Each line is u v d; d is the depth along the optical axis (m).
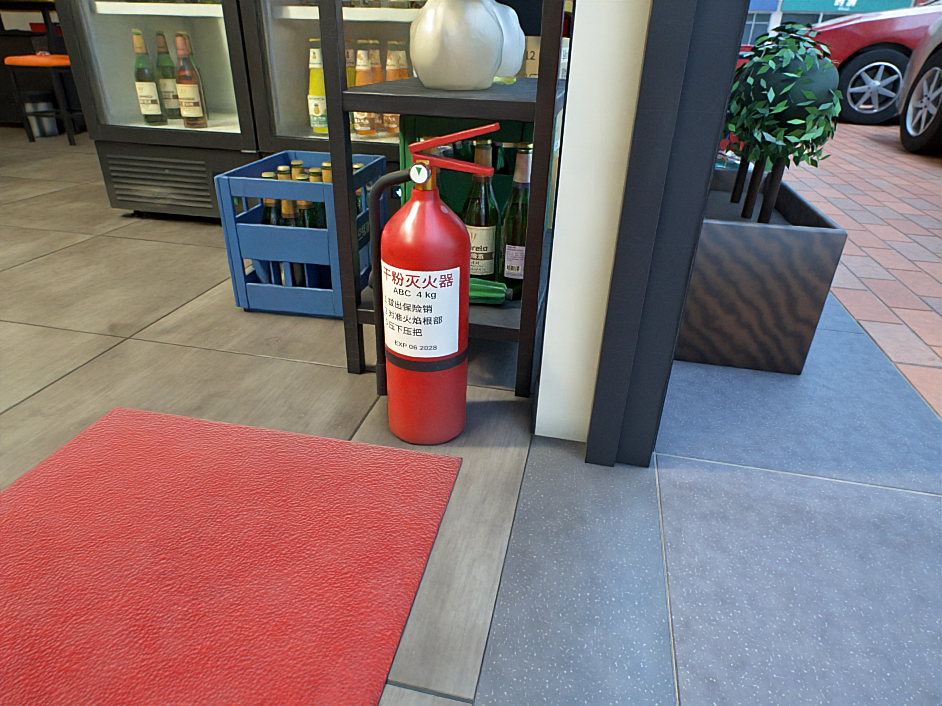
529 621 0.673
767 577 0.740
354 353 1.134
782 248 1.098
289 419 1.014
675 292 0.789
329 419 1.017
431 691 0.599
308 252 1.301
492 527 0.802
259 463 0.894
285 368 1.169
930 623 0.686
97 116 1.896
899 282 1.724
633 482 0.893
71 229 1.938
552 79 0.845
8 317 1.339
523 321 1.027
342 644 0.632
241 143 1.828
